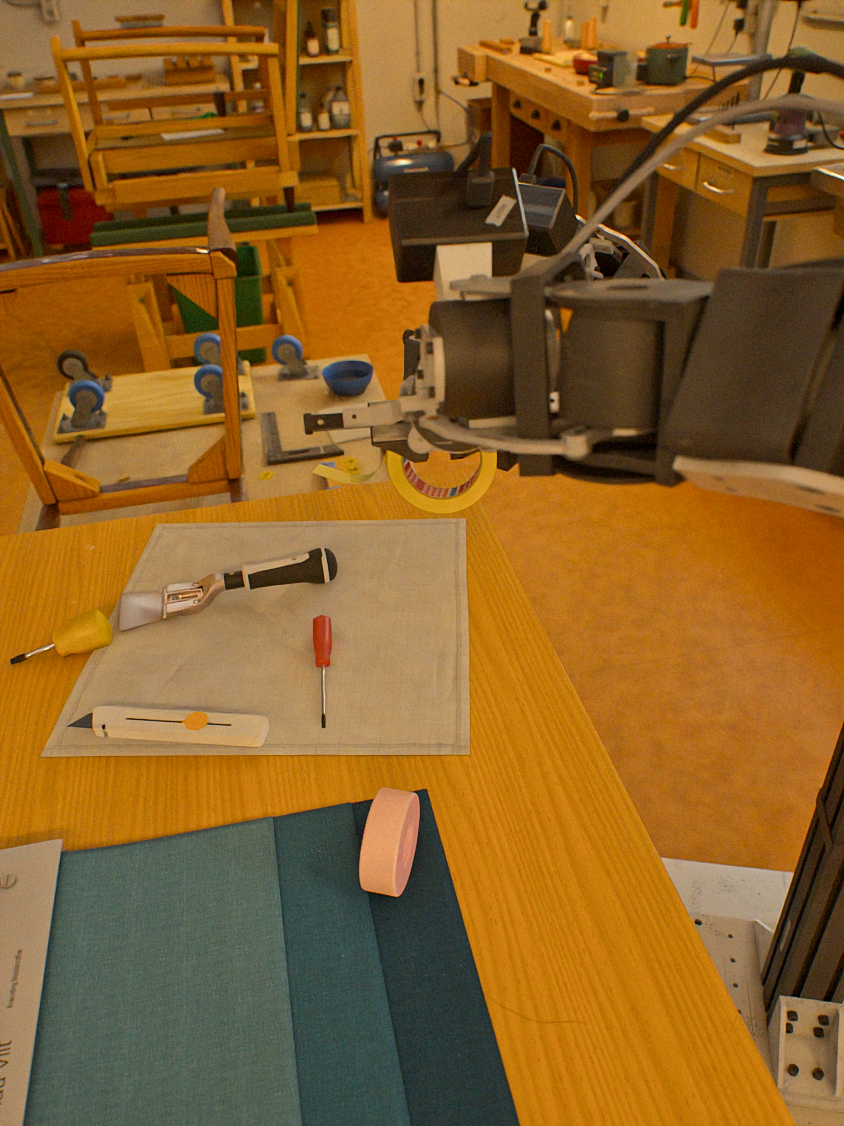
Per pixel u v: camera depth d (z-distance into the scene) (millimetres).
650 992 566
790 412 309
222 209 1662
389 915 616
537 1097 518
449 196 461
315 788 710
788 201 2651
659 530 2587
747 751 1903
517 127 5172
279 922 612
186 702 794
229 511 1051
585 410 377
